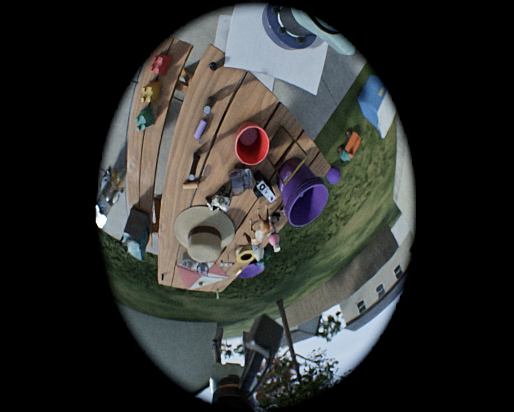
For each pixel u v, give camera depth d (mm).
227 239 756
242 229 751
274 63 294
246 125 347
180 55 370
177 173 446
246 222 722
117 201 1041
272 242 700
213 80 304
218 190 526
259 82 340
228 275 1103
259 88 351
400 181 2321
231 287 3459
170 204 517
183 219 586
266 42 250
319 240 3080
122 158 825
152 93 381
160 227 577
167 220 564
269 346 75
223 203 509
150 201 787
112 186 629
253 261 2644
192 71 703
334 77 916
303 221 552
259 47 258
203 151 430
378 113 791
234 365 107
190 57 627
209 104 255
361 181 2097
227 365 104
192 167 352
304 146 521
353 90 1003
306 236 2704
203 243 572
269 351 70
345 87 984
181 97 794
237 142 387
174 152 396
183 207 548
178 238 654
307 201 586
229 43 235
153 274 2200
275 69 306
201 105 338
